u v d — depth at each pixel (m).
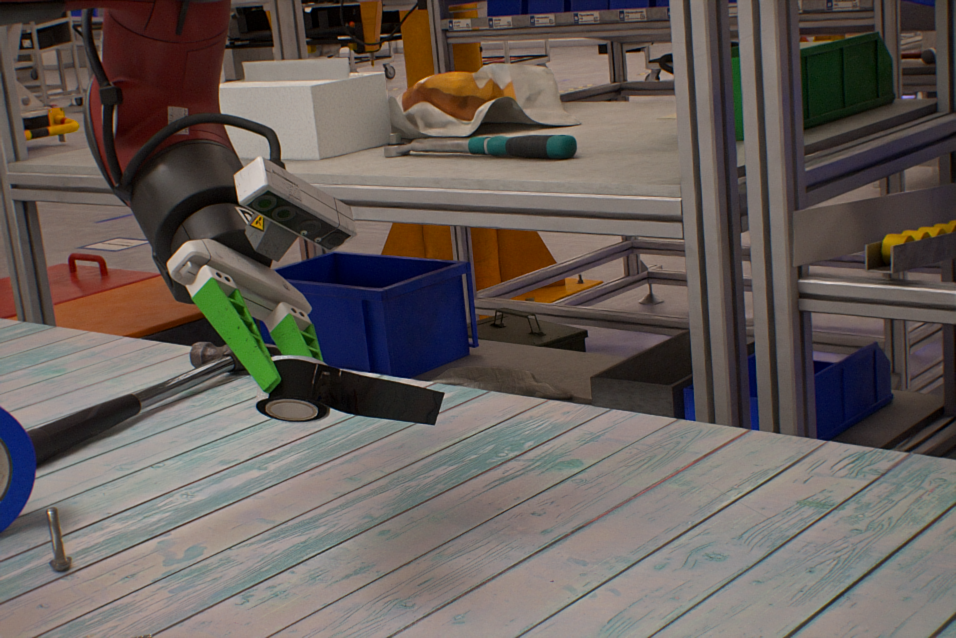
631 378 1.929
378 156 1.822
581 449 1.243
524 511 1.120
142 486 1.257
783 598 0.935
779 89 1.321
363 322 2.225
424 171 1.661
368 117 1.898
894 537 1.009
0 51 2.113
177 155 1.027
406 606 0.977
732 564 0.992
